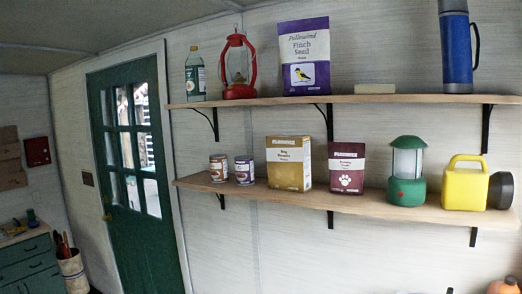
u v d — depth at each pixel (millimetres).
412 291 1011
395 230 1064
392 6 931
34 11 1027
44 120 2512
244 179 1216
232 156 1420
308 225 1265
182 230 1706
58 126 2489
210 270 1657
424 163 972
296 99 955
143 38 1612
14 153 2211
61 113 2409
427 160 965
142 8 1184
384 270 1110
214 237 1585
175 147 1623
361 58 1029
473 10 787
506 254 840
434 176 959
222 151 1448
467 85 729
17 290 1909
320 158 1185
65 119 2374
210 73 1406
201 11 1276
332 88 1109
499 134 815
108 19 1272
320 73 983
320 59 978
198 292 1762
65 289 2300
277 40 1193
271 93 1252
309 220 1259
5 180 2144
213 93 1417
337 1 1031
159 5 1168
